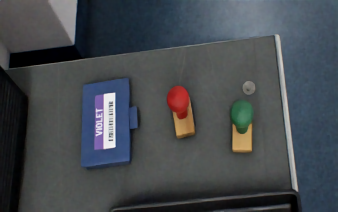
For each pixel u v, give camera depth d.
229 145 0.604
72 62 0.695
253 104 0.618
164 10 1.734
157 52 0.674
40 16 1.491
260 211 0.563
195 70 0.652
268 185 0.577
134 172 0.615
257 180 0.582
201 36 1.665
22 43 1.616
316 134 1.462
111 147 0.615
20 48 1.642
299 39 1.589
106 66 0.682
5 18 1.497
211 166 0.599
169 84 0.652
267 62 0.636
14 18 1.498
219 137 0.611
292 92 1.526
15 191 0.618
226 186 0.586
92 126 0.632
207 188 0.590
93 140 0.624
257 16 1.652
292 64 1.562
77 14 1.678
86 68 0.687
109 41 1.730
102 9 1.788
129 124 0.625
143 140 0.629
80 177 0.627
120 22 1.751
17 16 1.489
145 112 0.644
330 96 1.498
